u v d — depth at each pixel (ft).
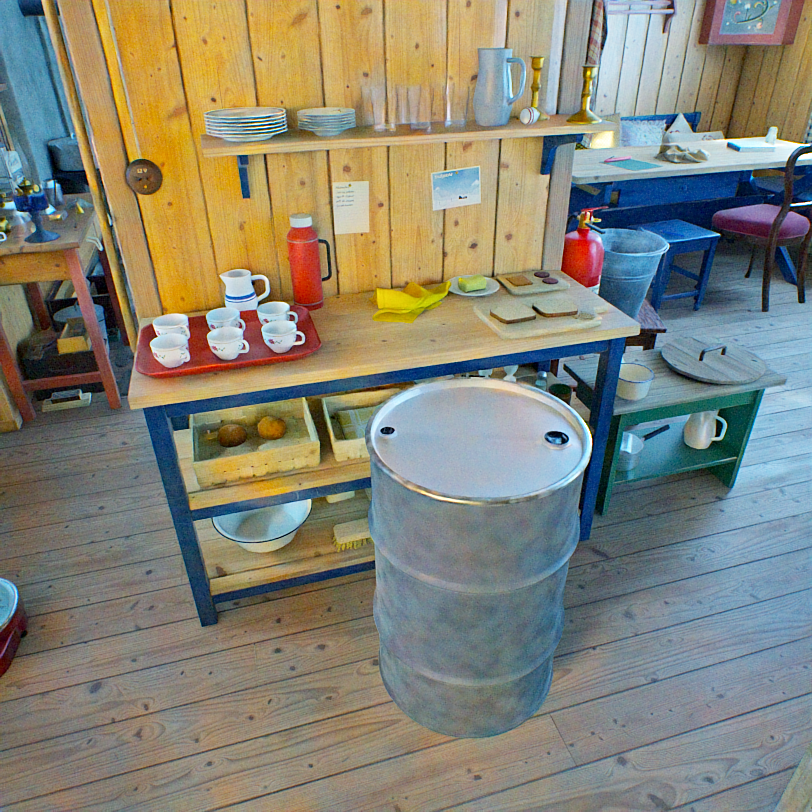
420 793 4.687
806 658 5.617
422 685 4.885
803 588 6.298
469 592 4.149
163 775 4.824
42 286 11.284
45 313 10.537
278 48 5.052
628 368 6.690
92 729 5.146
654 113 16.059
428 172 5.874
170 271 5.678
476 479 4.051
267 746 5.006
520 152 6.020
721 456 7.424
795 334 11.241
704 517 7.203
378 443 4.408
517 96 5.182
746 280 13.530
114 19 4.673
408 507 4.042
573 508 4.242
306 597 6.289
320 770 4.840
